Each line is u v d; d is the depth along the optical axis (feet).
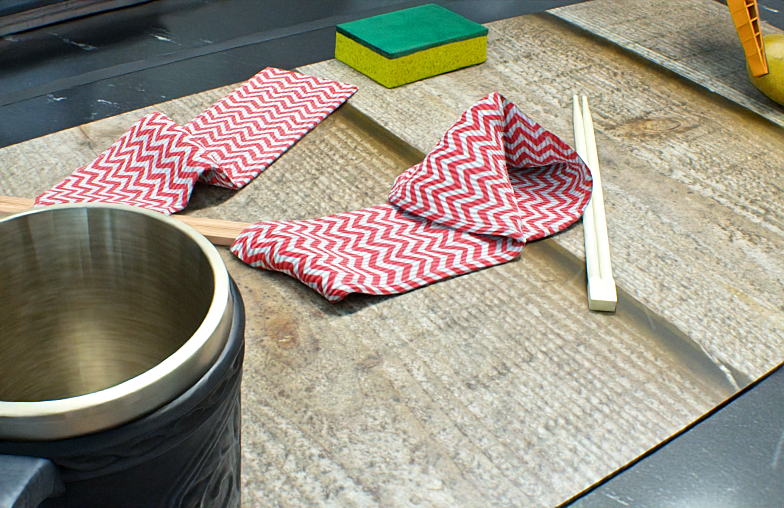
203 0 2.395
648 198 1.633
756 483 1.102
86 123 1.822
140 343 0.993
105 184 1.595
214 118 1.804
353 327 1.324
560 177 1.631
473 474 1.105
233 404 0.837
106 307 0.979
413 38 1.981
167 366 0.740
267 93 1.899
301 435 1.150
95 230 0.938
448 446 1.142
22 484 0.648
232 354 0.804
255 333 1.306
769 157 1.780
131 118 1.823
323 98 1.884
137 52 2.112
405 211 1.552
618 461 1.124
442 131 1.809
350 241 1.470
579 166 1.566
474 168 1.513
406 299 1.380
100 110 1.869
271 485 1.081
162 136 1.605
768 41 1.928
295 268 1.376
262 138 1.743
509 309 1.367
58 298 0.965
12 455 0.694
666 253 1.495
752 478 1.109
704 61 2.160
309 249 1.401
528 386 1.234
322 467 1.108
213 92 1.924
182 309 0.938
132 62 2.064
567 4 2.450
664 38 2.265
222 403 0.799
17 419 0.689
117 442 0.715
